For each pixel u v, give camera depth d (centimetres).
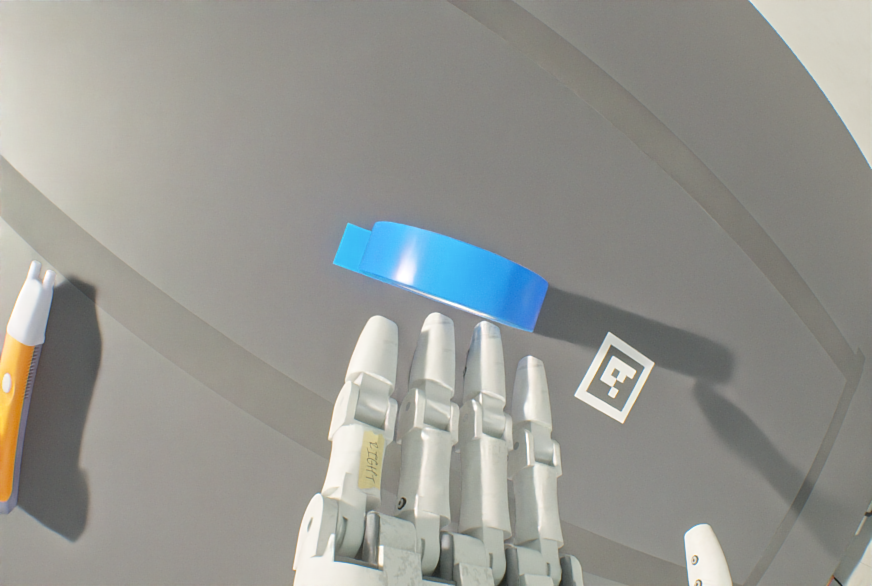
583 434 26.8
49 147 19.7
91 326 20.5
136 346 21.2
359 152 23.8
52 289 19.9
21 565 18.4
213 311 22.2
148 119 21.1
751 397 30.3
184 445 21.7
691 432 28.8
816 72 37.6
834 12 29.4
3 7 17.9
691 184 28.5
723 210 29.2
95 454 20.4
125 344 21.0
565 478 26.6
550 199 26.1
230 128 22.2
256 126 22.5
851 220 33.9
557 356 26.3
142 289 21.3
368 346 14.2
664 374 28.1
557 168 26.2
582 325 26.6
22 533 18.7
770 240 30.5
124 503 20.8
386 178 24.1
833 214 33.0
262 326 22.8
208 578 21.8
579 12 26.6
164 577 21.1
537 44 25.9
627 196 27.3
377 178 24.0
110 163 20.7
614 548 27.6
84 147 20.3
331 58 23.3
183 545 21.5
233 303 22.4
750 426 30.4
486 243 25.3
